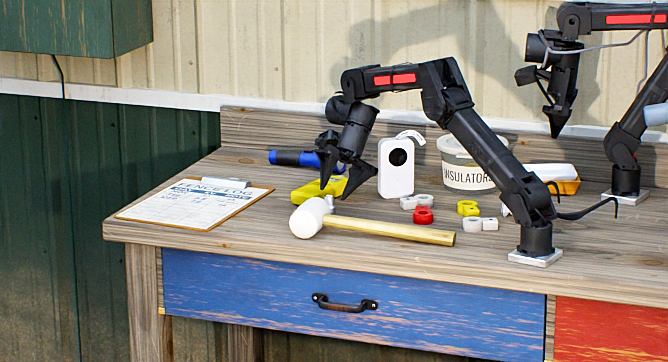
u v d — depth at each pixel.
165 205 3.183
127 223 3.090
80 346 3.997
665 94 3.120
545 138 3.352
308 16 3.531
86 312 3.995
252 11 3.578
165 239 3.065
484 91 3.433
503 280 2.830
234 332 3.713
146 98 3.721
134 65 3.732
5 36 3.555
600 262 2.848
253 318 3.086
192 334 3.901
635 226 3.049
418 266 2.884
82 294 3.982
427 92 2.931
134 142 3.794
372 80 3.066
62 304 4.003
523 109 3.413
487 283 2.844
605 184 3.325
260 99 3.619
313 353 3.790
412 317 2.958
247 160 3.524
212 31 3.630
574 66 3.131
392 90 3.025
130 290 3.180
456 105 2.914
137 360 3.225
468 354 2.939
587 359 2.854
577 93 3.349
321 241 2.973
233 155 3.565
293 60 3.563
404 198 3.172
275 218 3.112
